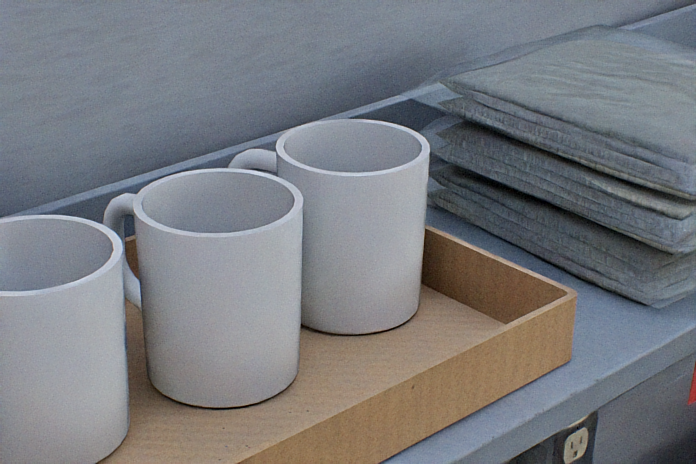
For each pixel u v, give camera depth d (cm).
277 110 90.1
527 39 105.8
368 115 91.8
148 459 62.7
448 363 64.3
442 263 77.1
